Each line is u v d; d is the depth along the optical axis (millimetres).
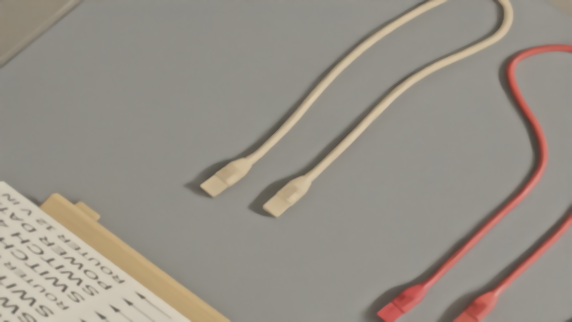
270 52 852
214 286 808
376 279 812
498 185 832
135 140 832
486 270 816
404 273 814
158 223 818
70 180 824
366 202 826
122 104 839
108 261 794
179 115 838
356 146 836
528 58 856
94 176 825
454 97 847
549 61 856
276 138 828
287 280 810
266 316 804
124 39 851
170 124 836
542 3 868
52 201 800
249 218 821
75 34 851
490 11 865
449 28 860
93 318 711
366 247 818
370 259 816
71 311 703
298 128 838
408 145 837
